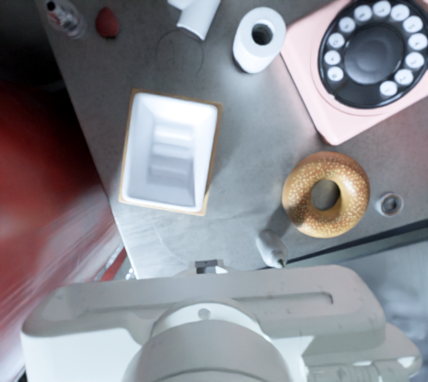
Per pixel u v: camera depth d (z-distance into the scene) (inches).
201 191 13.55
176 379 3.97
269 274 8.36
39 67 25.67
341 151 15.42
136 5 13.98
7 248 9.67
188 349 4.46
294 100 14.91
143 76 14.50
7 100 14.09
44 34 20.25
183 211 14.20
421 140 15.45
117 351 5.95
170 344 4.69
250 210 15.79
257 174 15.48
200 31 13.23
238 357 4.35
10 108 13.63
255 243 16.10
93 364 5.98
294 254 16.28
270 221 15.92
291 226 16.01
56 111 18.23
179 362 4.24
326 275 8.11
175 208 13.69
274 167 15.44
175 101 12.89
